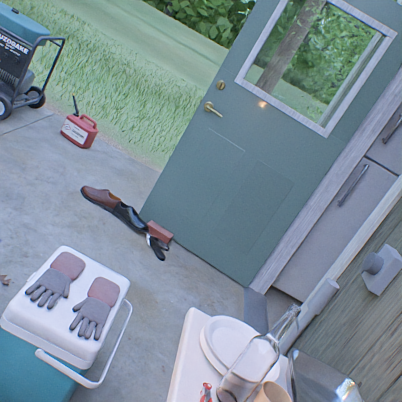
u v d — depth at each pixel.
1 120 3.570
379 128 2.948
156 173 4.415
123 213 3.224
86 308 1.641
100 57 7.563
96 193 3.249
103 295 1.751
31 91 4.124
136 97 6.643
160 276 2.896
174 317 2.607
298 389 1.172
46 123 4.056
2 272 2.202
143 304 2.560
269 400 1.038
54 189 3.137
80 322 1.603
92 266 1.916
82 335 1.534
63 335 1.517
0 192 2.769
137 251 3.009
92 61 7.161
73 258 1.850
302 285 3.501
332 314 2.010
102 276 1.893
